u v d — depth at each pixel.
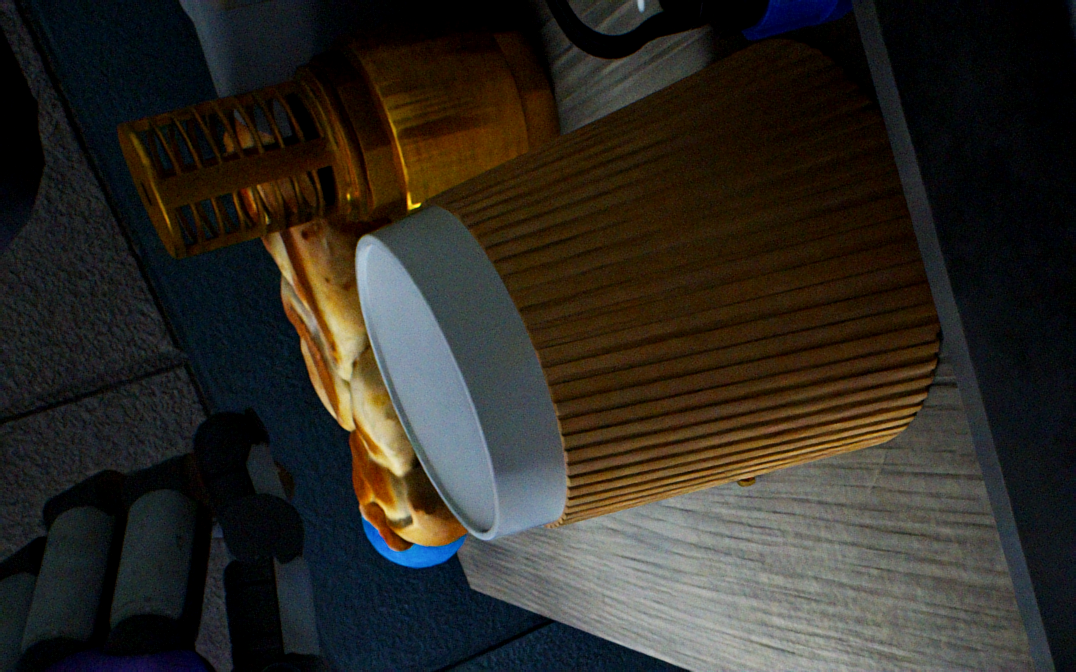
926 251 0.228
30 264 0.751
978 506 0.317
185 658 0.450
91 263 0.766
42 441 0.768
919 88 0.217
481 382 0.259
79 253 0.762
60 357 0.766
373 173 0.404
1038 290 0.233
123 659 0.442
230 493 0.479
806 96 0.283
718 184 0.272
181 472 0.489
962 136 0.222
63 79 0.744
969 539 0.327
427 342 0.275
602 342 0.265
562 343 0.263
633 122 0.282
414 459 0.586
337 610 0.867
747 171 0.274
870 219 0.282
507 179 0.274
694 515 0.474
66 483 0.778
